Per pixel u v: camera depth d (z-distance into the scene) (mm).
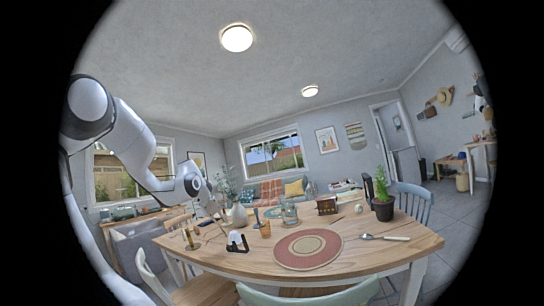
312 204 1066
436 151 1831
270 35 1149
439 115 1579
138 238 698
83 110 70
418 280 213
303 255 430
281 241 576
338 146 3145
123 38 541
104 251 676
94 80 83
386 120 3861
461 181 922
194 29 839
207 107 2258
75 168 631
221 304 405
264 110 3010
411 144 2572
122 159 197
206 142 3484
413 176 1841
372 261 285
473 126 849
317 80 2176
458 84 954
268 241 604
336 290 418
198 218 2556
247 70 1625
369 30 1102
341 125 3179
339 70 1939
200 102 2035
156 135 2073
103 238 744
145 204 1565
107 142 155
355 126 3047
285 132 3659
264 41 1215
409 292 215
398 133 3303
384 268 248
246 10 818
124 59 722
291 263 394
